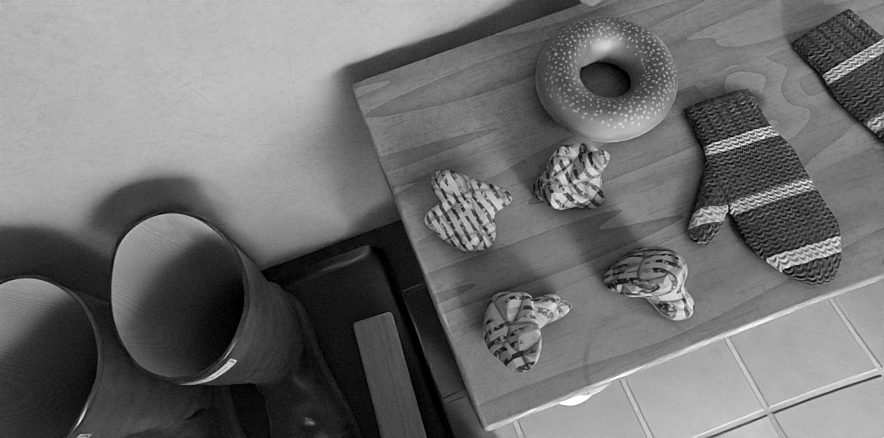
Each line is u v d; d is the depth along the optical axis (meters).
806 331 0.852
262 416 0.837
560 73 0.451
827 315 0.859
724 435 0.812
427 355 0.859
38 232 0.586
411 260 0.906
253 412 0.839
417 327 0.872
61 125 0.460
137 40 0.410
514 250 0.443
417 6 0.482
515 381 0.413
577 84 0.450
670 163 0.462
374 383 0.804
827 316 0.858
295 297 0.890
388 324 0.829
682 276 0.385
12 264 0.624
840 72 0.473
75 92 0.434
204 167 0.586
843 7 0.501
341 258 0.892
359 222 0.875
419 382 0.843
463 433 0.823
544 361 0.416
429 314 0.878
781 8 0.503
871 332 0.850
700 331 0.419
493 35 0.506
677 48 0.495
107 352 0.507
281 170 0.646
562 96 0.446
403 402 0.794
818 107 0.472
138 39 0.409
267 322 0.567
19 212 0.544
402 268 0.902
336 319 0.877
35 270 0.653
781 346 0.847
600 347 0.418
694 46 0.495
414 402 0.795
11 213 0.541
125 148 0.514
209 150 0.562
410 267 0.903
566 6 0.560
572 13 0.510
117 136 0.495
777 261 0.424
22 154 0.475
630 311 0.425
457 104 0.485
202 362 0.635
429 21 0.505
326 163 0.669
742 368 0.841
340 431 0.781
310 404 0.761
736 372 0.837
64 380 0.622
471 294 0.433
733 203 0.441
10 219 0.549
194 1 0.397
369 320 0.832
